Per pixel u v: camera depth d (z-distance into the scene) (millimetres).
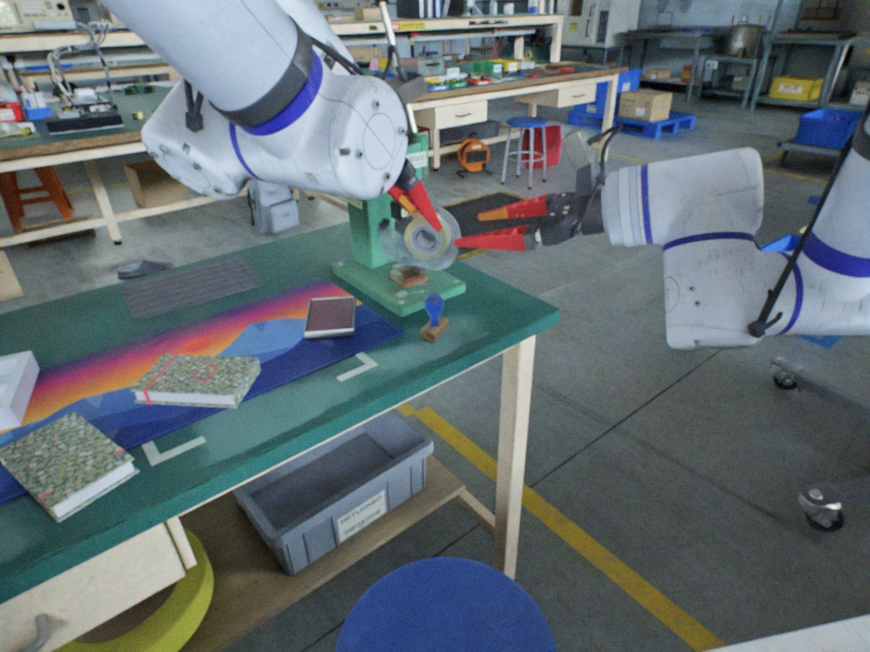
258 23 356
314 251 1109
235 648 1171
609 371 2021
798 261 605
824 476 1564
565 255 2945
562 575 1308
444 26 3728
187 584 1010
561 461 1631
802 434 1715
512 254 2967
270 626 1211
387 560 1350
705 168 616
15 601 521
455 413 1828
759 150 4888
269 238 3225
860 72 6243
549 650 712
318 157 434
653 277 2696
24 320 881
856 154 524
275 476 1307
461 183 4142
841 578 1290
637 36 7447
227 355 781
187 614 972
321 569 1109
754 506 1476
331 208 3682
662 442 1694
